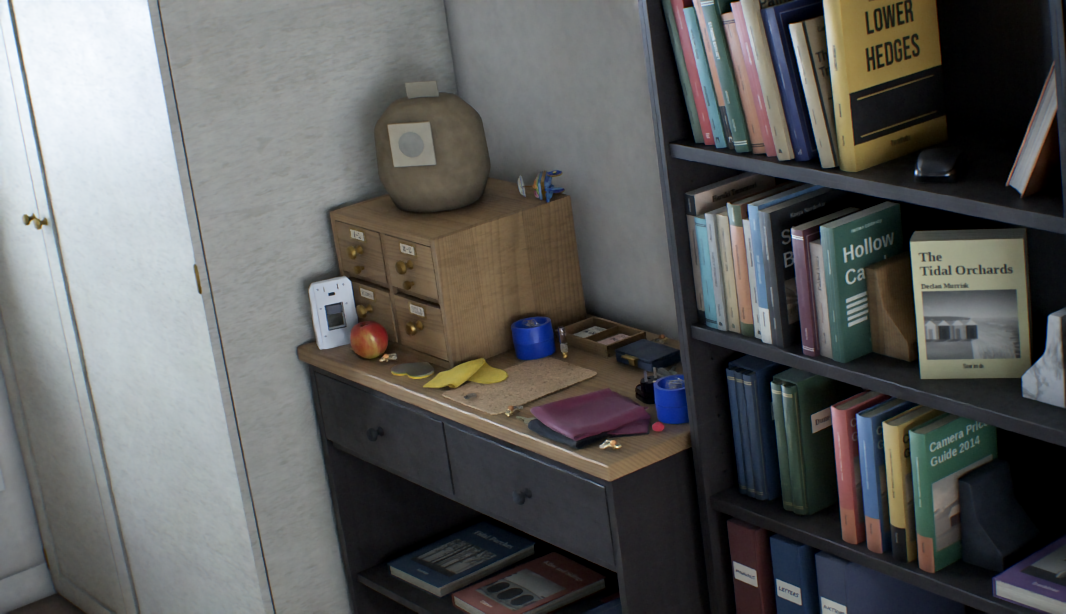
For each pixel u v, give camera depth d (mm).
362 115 3924
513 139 3942
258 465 3930
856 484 3004
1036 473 3032
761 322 3045
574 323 3766
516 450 3406
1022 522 2908
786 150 2885
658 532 3284
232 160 3777
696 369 3199
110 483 4507
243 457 3912
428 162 3693
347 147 3918
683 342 3186
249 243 3830
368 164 3953
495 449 3460
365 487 4038
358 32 3885
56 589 5030
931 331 2805
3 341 4791
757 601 3252
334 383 3864
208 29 3697
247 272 3839
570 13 3675
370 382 3721
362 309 3834
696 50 2979
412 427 3670
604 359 3630
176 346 3978
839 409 2967
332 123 3889
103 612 4791
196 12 3676
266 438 3930
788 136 2885
